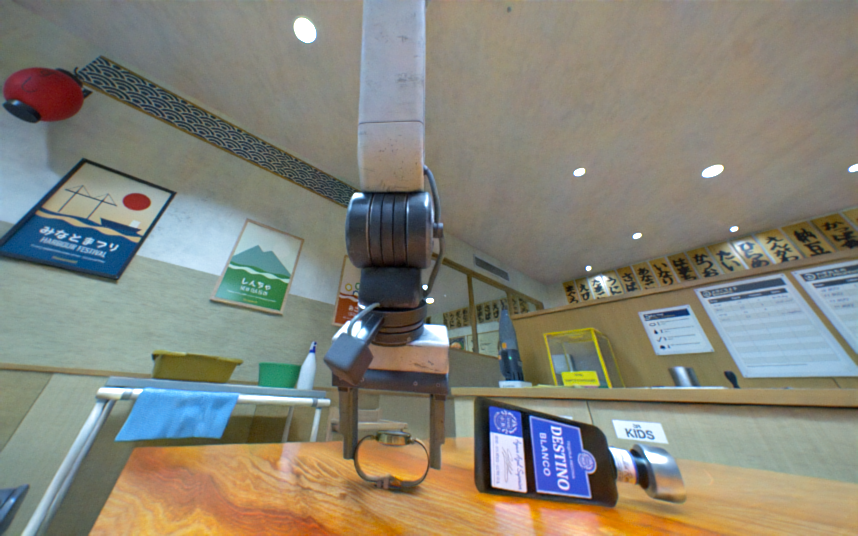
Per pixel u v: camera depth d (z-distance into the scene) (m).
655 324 1.147
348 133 2.368
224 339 1.657
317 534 0.160
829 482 0.391
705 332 1.033
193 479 0.243
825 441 0.521
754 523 0.217
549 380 1.383
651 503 0.251
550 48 1.732
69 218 1.439
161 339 1.480
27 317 1.231
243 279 1.852
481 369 3.015
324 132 2.372
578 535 0.178
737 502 0.270
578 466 0.249
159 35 1.782
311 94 2.078
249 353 1.709
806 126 2.098
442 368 0.239
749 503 0.269
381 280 0.243
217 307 1.699
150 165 1.777
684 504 0.254
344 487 0.246
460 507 0.214
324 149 2.535
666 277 3.755
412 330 0.245
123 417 1.279
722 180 2.616
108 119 1.731
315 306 2.102
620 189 2.791
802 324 0.874
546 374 1.405
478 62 1.824
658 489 0.235
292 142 2.484
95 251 1.451
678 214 3.089
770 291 0.948
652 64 1.782
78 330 1.309
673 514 0.226
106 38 1.813
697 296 1.085
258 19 1.677
